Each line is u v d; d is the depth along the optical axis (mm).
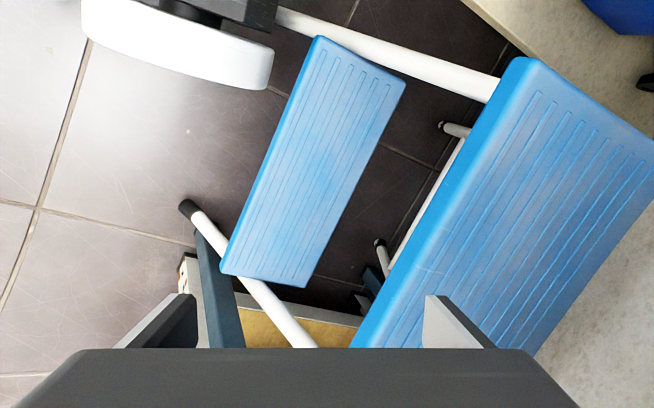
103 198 605
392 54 392
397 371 75
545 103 258
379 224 819
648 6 339
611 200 326
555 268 341
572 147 284
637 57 431
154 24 370
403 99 713
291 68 620
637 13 353
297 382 71
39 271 619
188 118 598
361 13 622
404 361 78
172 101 580
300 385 70
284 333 456
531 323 366
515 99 250
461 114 772
